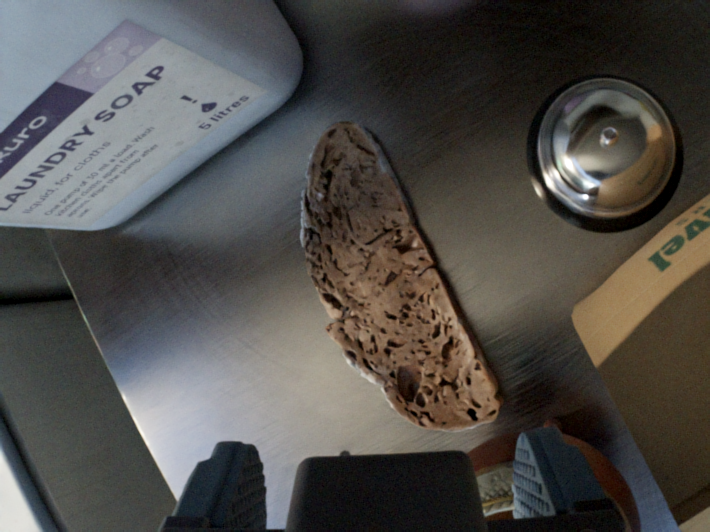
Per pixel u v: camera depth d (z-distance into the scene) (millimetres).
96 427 624
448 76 387
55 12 229
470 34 382
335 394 410
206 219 434
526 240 376
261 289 423
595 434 366
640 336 223
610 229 357
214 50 313
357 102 403
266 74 365
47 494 529
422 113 392
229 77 340
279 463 422
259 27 343
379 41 398
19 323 607
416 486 116
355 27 403
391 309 385
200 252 435
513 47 375
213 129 385
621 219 351
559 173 335
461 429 371
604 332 240
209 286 434
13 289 637
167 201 442
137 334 451
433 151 390
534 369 376
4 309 610
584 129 322
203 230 434
